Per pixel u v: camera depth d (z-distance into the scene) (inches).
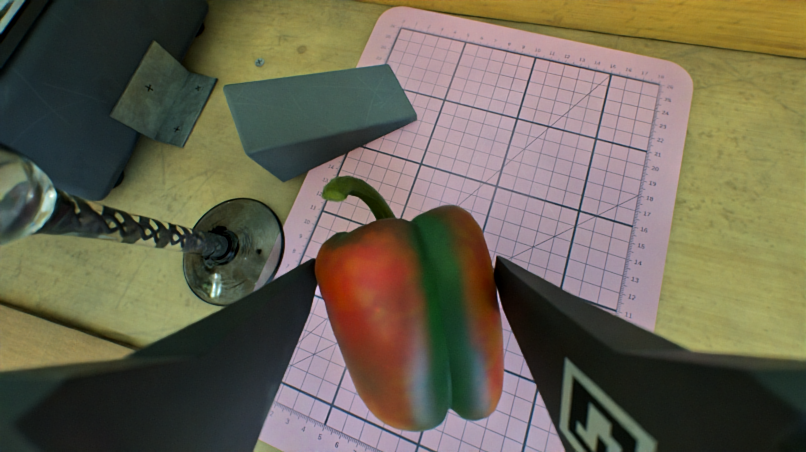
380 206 4.50
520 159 6.77
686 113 6.72
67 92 5.99
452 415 5.62
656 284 5.89
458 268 3.76
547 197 6.50
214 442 2.42
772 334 5.62
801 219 6.08
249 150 5.58
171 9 7.46
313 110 6.29
